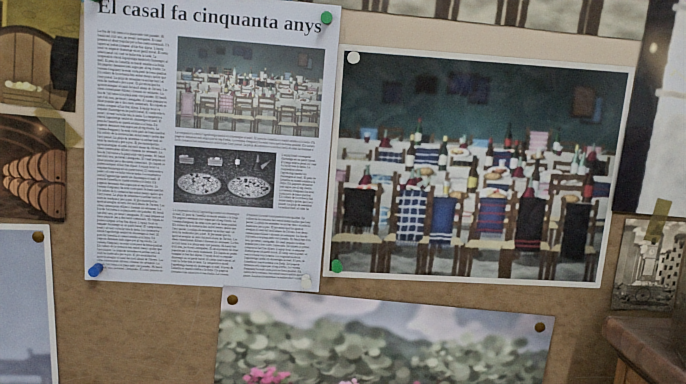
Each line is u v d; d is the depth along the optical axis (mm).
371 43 472
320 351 519
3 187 471
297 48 466
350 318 514
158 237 488
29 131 463
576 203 511
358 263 506
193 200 484
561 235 515
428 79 480
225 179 483
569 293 527
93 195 477
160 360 510
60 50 453
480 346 529
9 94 457
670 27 485
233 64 465
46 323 495
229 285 501
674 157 508
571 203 510
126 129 469
